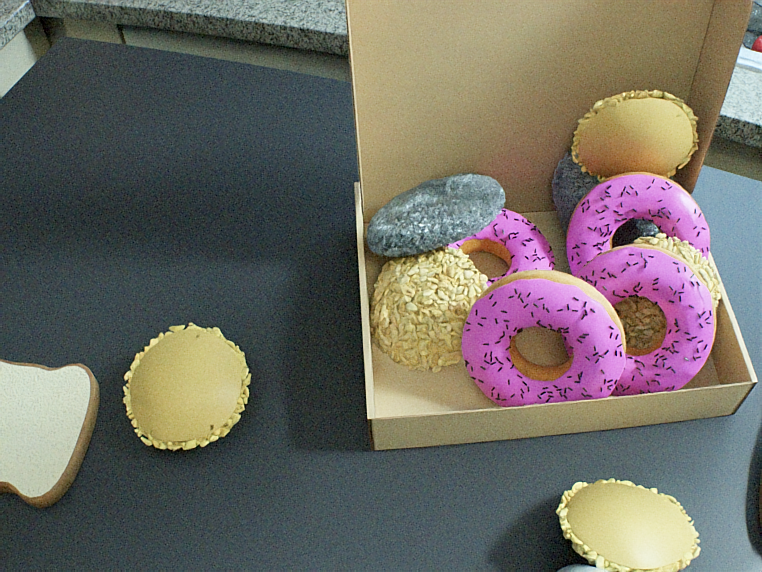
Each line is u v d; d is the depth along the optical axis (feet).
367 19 1.531
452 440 1.630
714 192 2.062
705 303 1.515
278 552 1.519
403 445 1.635
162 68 2.508
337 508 1.573
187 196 2.131
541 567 1.474
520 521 1.536
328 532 1.542
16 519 1.568
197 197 2.126
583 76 1.672
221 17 2.684
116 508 1.584
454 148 1.835
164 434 1.618
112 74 2.510
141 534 1.547
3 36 2.826
